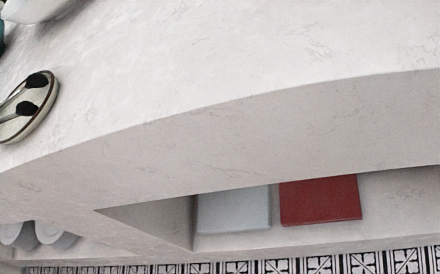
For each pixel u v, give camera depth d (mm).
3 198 555
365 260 991
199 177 455
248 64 287
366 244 849
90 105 376
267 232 920
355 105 275
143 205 784
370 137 327
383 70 227
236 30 308
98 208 603
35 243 1333
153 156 396
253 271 1150
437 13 215
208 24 330
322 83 252
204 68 310
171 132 342
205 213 993
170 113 310
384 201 796
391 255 956
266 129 329
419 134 306
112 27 420
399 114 278
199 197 1018
